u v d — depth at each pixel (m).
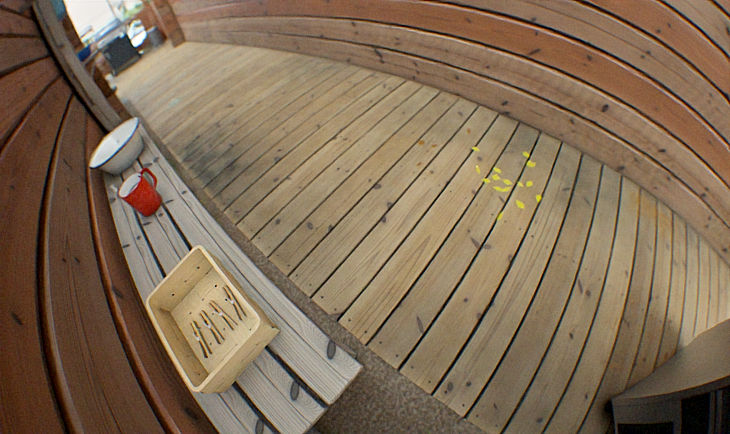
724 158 0.421
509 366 0.646
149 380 0.292
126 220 0.568
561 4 0.671
